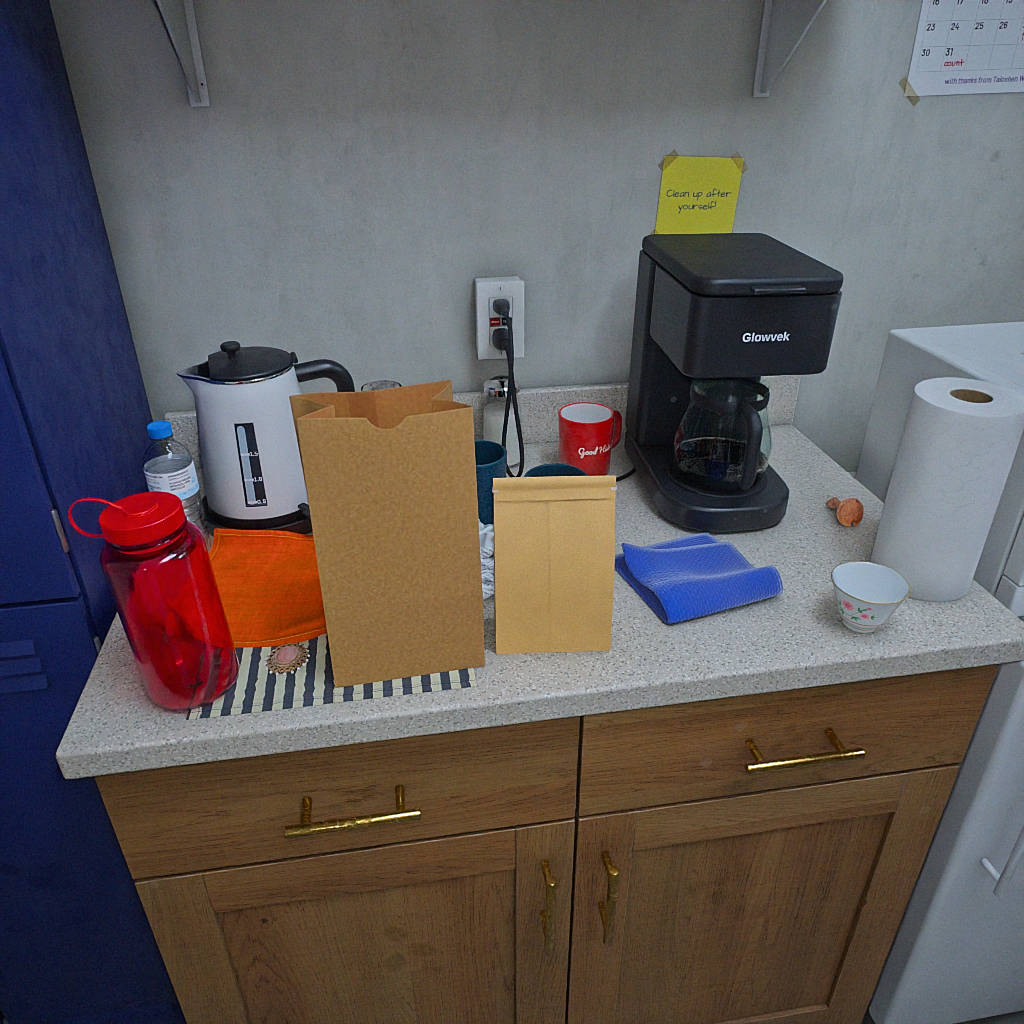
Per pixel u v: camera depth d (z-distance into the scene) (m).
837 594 0.858
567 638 0.838
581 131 1.101
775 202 1.192
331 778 0.830
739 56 1.086
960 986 1.276
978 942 1.217
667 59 1.074
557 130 1.095
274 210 1.087
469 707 0.781
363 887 0.924
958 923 1.180
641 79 1.081
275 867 0.883
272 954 0.969
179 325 1.141
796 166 1.171
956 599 0.921
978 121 1.182
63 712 0.939
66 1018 1.215
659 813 0.944
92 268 0.990
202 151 1.039
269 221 1.093
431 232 1.134
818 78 1.117
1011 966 1.271
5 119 0.786
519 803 0.896
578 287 1.207
